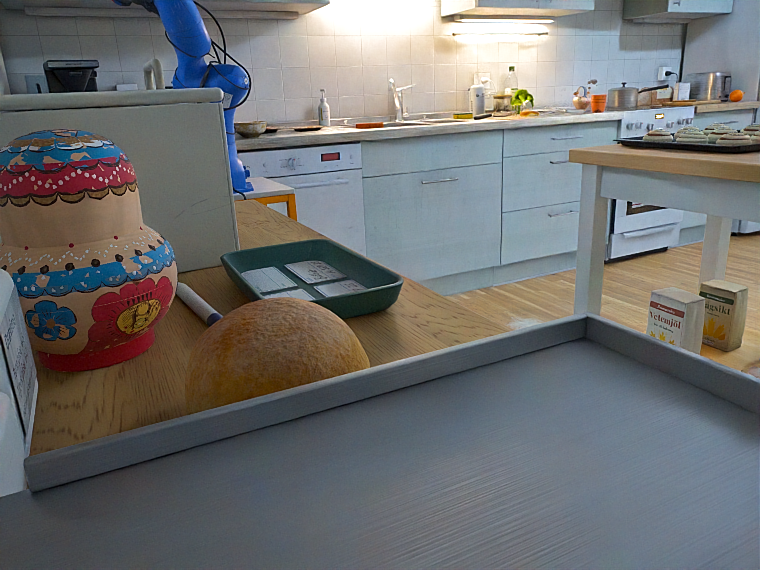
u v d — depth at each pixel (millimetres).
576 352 242
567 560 136
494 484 163
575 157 1641
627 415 194
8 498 167
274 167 2466
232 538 148
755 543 139
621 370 225
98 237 333
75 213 323
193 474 174
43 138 324
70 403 315
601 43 3834
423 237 2914
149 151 510
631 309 2853
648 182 1494
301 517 154
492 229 3094
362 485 166
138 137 504
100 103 483
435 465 173
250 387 247
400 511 155
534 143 3075
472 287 3213
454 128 2794
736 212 1303
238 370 249
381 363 345
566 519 149
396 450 181
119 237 342
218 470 175
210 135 529
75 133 335
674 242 3743
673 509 151
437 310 424
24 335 295
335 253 534
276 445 187
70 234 324
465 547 141
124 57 2646
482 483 164
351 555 141
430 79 3350
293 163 2472
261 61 2913
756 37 3706
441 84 3389
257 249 535
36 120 468
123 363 361
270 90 2968
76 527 154
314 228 2620
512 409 201
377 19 3124
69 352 344
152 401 313
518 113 3465
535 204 3181
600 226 1676
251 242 653
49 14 2420
